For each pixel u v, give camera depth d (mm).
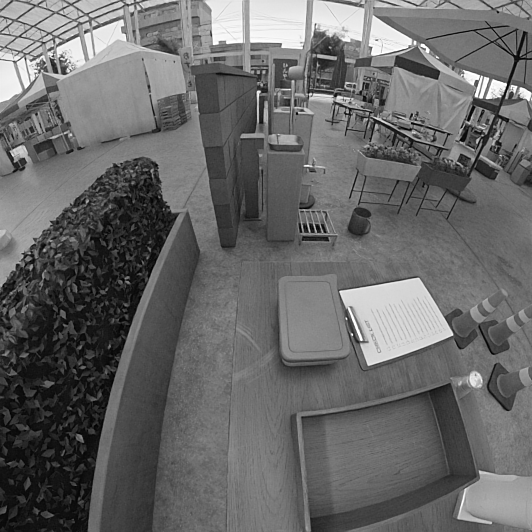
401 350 433
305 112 1731
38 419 297
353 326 471
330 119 5503
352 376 404
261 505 239
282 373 413
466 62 2169
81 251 537
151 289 884
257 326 487
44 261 443
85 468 375
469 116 6068
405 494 222
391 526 190
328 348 372
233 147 1435
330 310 428
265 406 367
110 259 715
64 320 472
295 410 361
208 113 936
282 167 1255
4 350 274
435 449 271
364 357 429
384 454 284
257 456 301
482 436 267
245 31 6948
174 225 1198
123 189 762
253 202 1808
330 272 602
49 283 407
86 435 452
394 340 451
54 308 429
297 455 265
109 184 821
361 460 282
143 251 969
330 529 173
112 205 675
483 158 3710
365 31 6644
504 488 131
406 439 297
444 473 234
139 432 625
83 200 746
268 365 425
